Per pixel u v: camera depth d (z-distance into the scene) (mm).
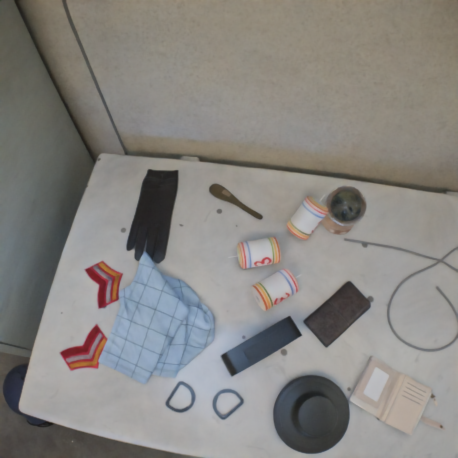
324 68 564
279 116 694
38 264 708
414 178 797
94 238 655
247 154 829
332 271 614
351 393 515
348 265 619
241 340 562
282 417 485
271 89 631
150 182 702
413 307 577
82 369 541
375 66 537
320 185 701
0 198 556
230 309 587
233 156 845
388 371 516
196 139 805
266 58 567
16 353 642
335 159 790
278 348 487
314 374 532
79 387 527
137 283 593
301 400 486
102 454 1162
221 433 494
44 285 741
